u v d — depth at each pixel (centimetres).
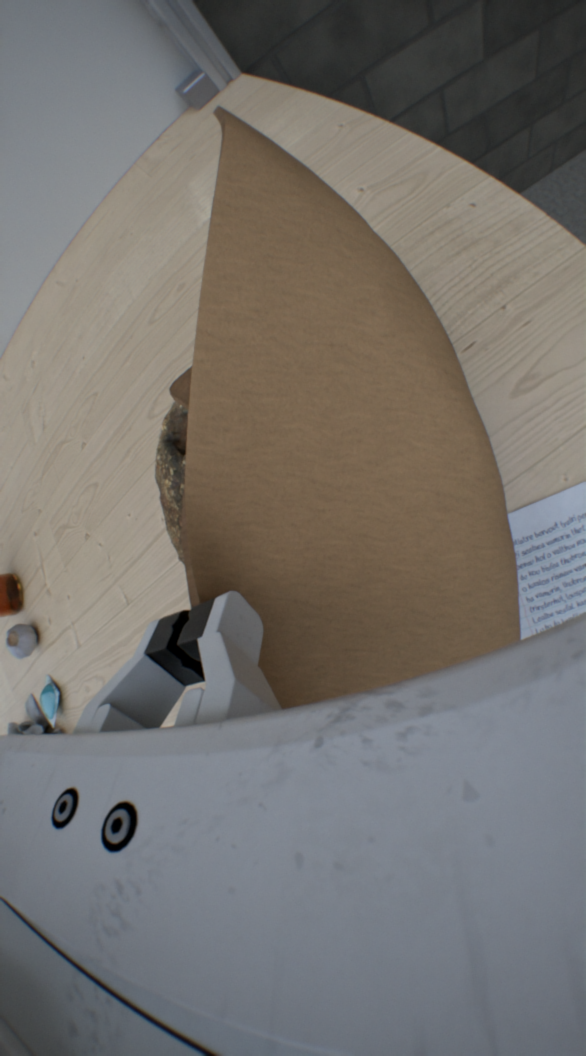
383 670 13.2
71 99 23.5
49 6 13.8
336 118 22.3
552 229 16.2
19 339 47.5
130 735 5.7
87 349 37.3
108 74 22.8
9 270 39.3
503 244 17.9
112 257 35.9
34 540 43.3
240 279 9.6
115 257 35.6
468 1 25.4
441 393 11.6
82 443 37.3
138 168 34.9
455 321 20.0
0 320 45.2
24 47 16.1
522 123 52.9
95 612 36.8
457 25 29.4
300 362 10.7
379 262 10.6
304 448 11.7
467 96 44.2
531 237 16.9
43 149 27.3
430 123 49.7
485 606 12.8
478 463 12.3
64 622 40.2
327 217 9.8
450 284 19.9
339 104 22.0
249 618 10.0
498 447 19.3
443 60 35.9
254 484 11.9
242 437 11.4
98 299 36.7
